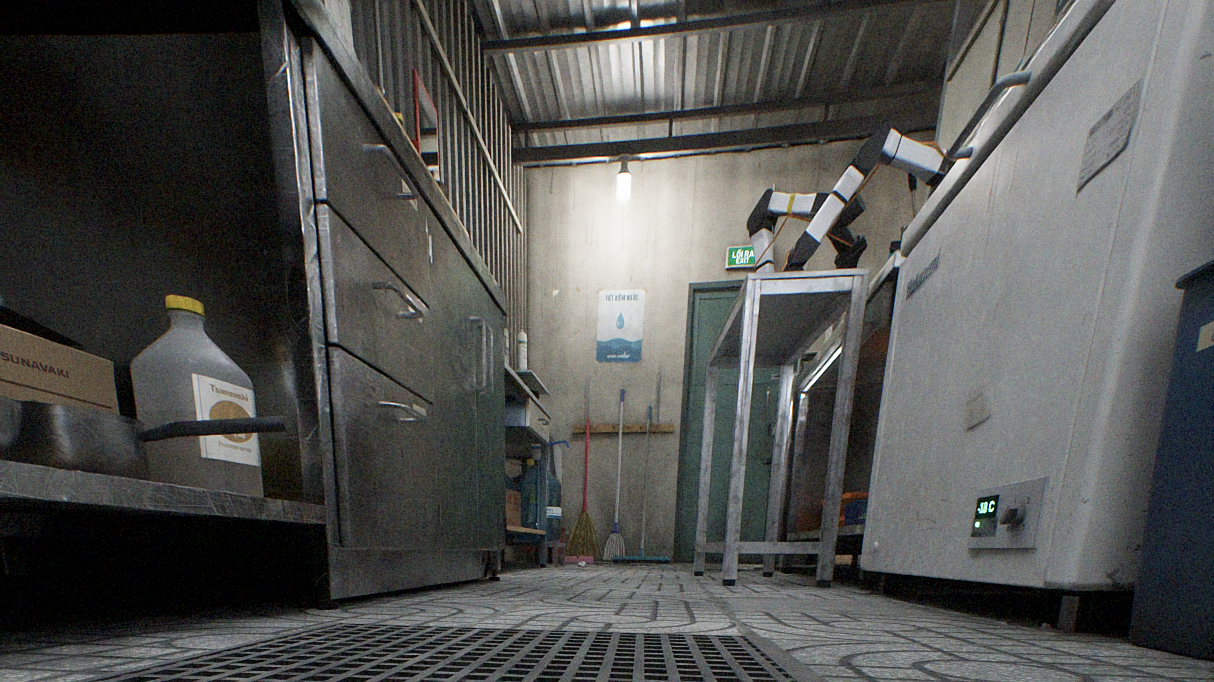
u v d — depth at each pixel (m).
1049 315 1.036
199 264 1.119
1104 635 0.962
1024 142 1.168
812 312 2.292
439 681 0.542
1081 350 0.950
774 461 2.833
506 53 4.130
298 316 1.071
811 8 3.853
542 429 3.457
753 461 5.455
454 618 1.072
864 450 3.290
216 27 1.093
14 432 0.683
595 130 4.872
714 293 5.278
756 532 5.550
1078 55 1.040
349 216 1.146
